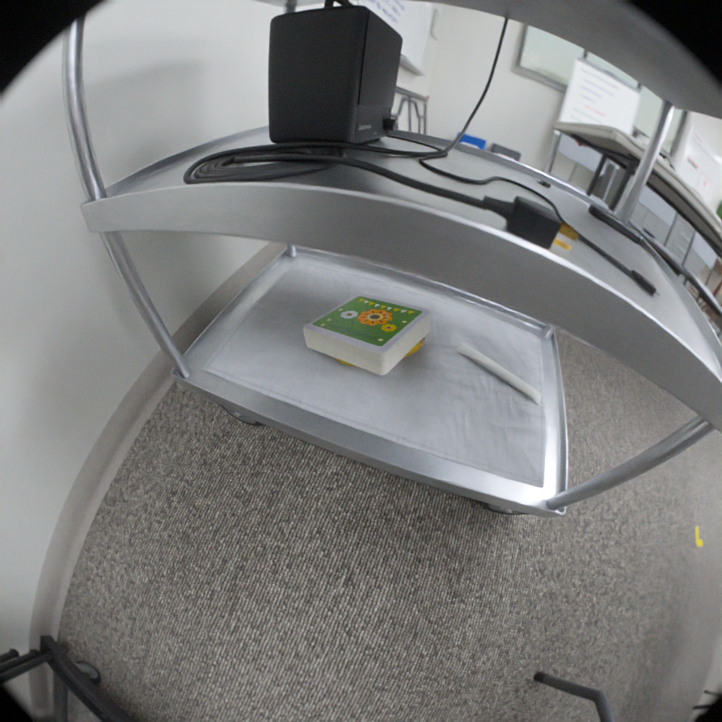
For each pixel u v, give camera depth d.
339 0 0.097
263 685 0.304
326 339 0.436
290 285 0.603
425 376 0.494
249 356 0.484
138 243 0.397
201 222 0.155
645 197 0.845
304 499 0.529
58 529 0.307
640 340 0.113
